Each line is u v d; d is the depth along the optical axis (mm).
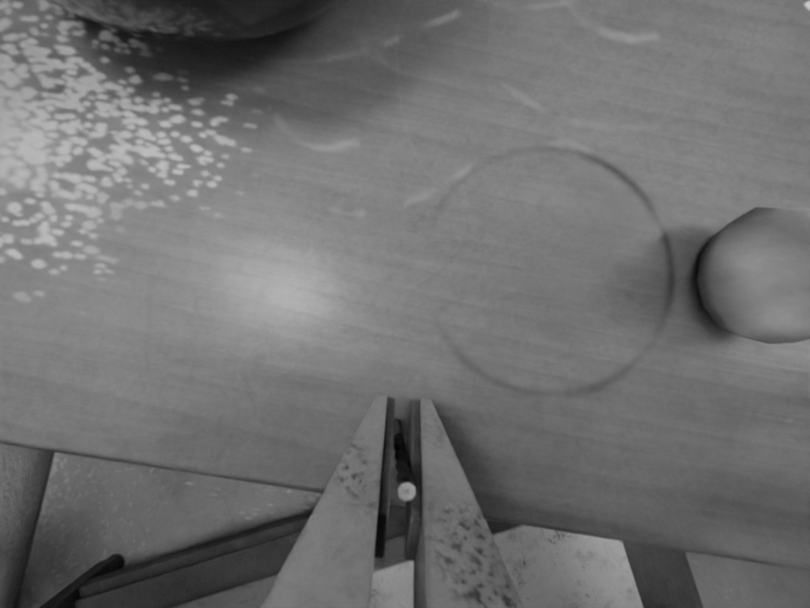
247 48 152
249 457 139
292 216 147
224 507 946
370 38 153
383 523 81
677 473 142
